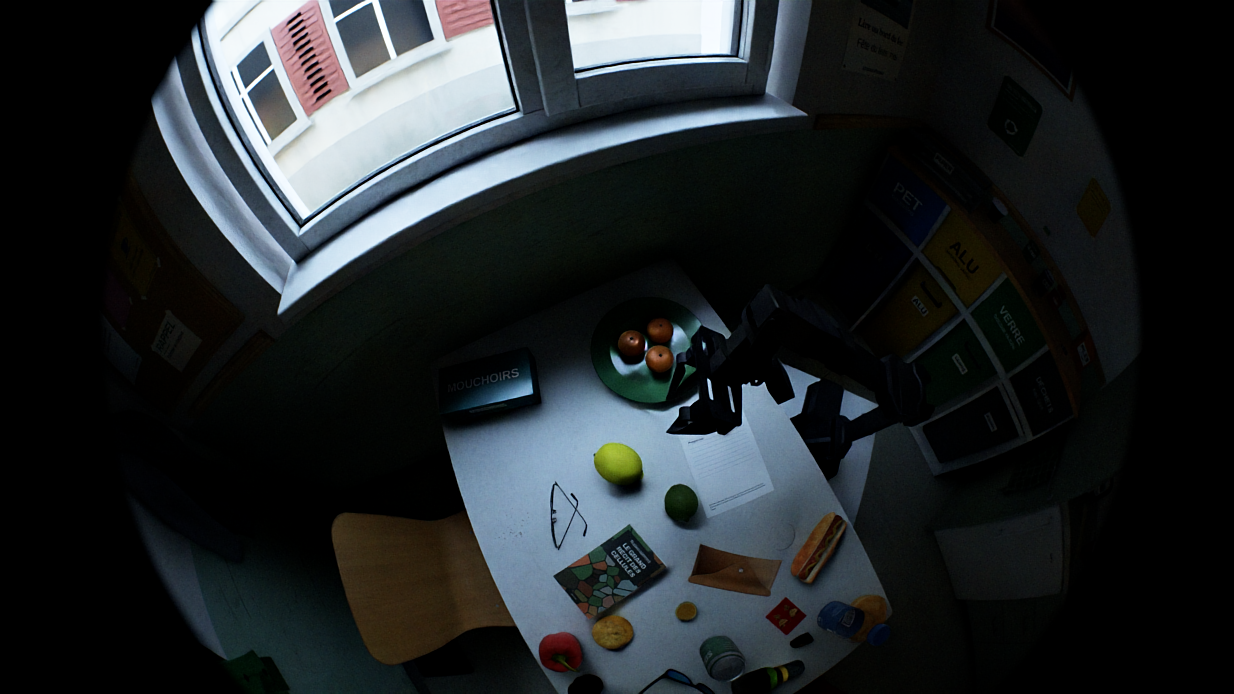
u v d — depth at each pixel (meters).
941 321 0.927
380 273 0.504
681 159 0.630
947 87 0.569
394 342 0.655
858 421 0.533
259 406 0.502
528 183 0.468
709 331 0.435
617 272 0.854
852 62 0.504
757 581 0.450
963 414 0.879
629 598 0.469
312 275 0.393
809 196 0.956
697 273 1.040
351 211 0.431
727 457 0.594
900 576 0.843
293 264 0.424
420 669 0.731
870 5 0.334
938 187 0.700
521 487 0.587
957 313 0.904
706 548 0.502
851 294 1.425
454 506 1.204
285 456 0.705
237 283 0.296
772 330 0.302
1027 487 0.399
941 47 0.440
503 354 0.671
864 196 1.142
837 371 0.340
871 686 0.516
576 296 0.809
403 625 0.428
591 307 0.790
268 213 0.311
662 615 0.447
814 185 0.914
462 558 0.732
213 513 0.272
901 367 0.377
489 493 0.580
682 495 0.513
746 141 0.652
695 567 0.490
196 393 0.302
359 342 0.593
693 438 0.619
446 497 1.224
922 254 0.903
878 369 0.350
